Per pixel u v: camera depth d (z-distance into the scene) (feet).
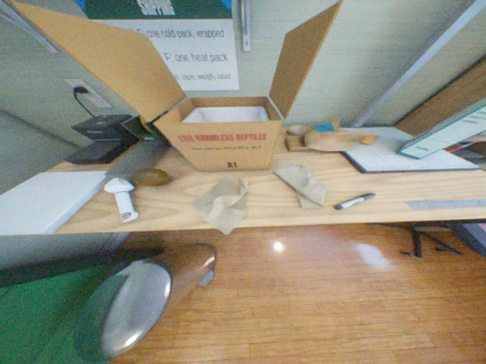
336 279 2.567
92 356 0.980
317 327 2.112
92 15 0.971
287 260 2.814
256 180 1.135
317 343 1.993
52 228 0.798
